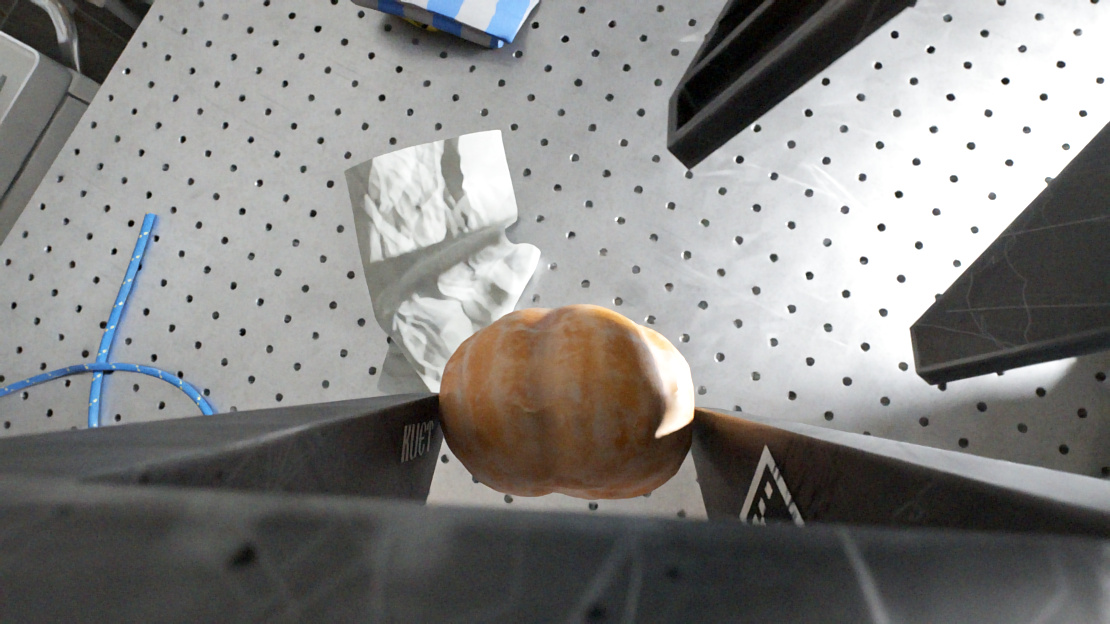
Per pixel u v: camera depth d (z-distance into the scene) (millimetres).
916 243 322
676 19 350
